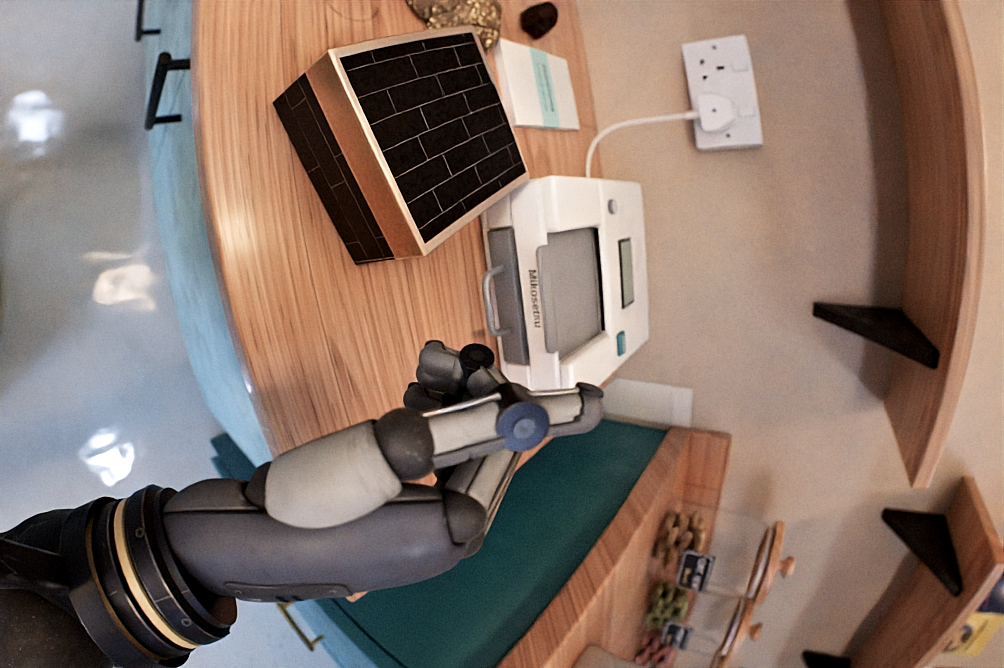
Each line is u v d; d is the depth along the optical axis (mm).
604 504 494
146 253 642
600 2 464
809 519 504
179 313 621
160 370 690
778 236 442
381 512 102
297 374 243
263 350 223
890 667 307
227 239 197
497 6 303
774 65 362
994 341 263
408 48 191
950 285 212
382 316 294
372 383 292
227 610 99
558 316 350
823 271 415
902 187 311
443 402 178
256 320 218
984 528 225
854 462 439
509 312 369
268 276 221
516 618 344
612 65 497
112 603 64
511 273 353
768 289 473
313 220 241
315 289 248
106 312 583
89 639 64
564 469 584
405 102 197
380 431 107
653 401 638
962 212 179
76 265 518
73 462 521
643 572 492
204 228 305
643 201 549
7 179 357
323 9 211
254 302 216
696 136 431
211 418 792
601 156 564
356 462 101
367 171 198
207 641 83
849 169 351
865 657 408
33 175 404
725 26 378
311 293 246
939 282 236
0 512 360
